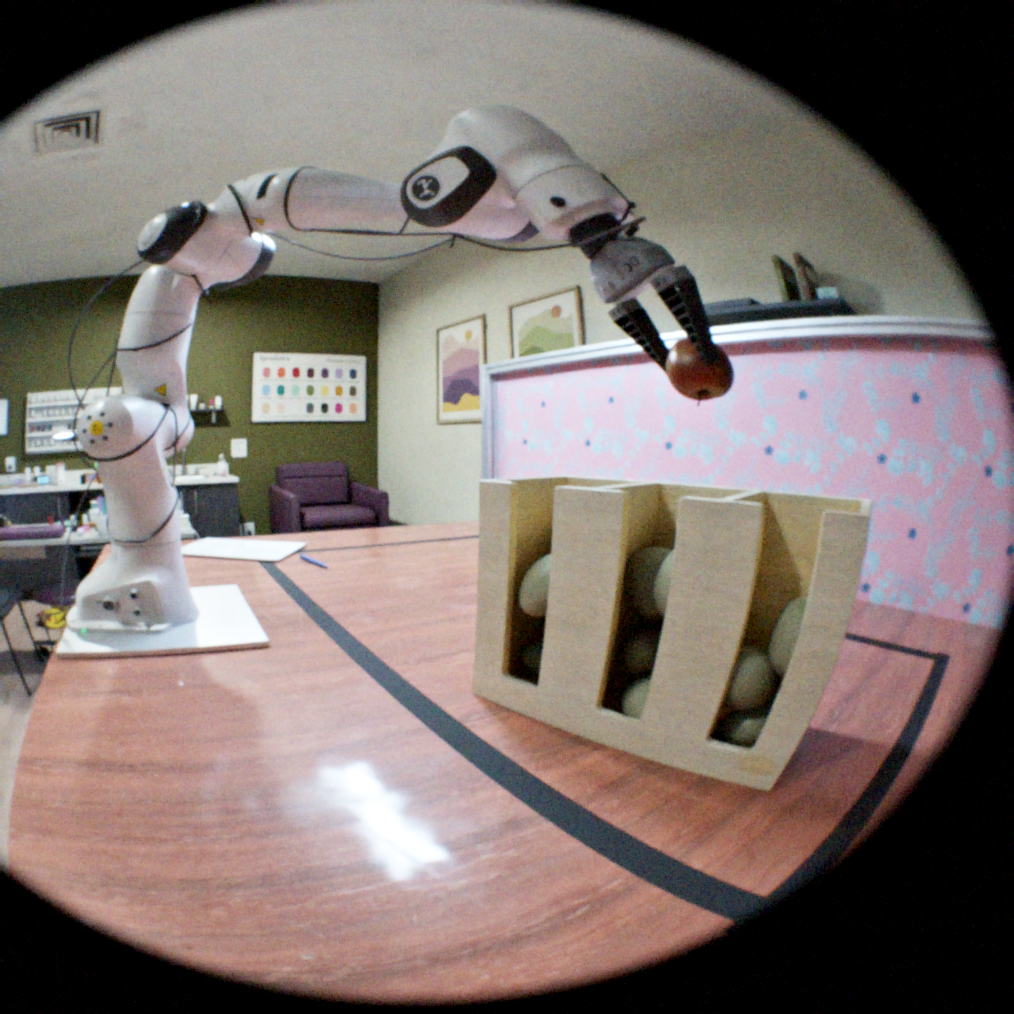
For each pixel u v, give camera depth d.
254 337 3.757
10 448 2.979
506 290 2.695
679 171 1.493
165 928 0.134
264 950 0.136
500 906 0.197
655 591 0.391
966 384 0.414
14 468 3.000
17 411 2.969
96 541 1.785
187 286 0.641
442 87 1.229
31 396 3.004
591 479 0.554
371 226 2.830
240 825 0.283
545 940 0.152
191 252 0.566
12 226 1.750
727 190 1.333
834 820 0.180
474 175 0.355
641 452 1.228
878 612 0.601
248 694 0.520
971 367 0.390
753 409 0.918
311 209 0.505
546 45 0.837
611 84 1.045
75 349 3.122
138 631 0.645
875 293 0.951
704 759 0.323
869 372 0.638
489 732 0.449
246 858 0.241
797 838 0.182
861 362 0.650
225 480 3.317
